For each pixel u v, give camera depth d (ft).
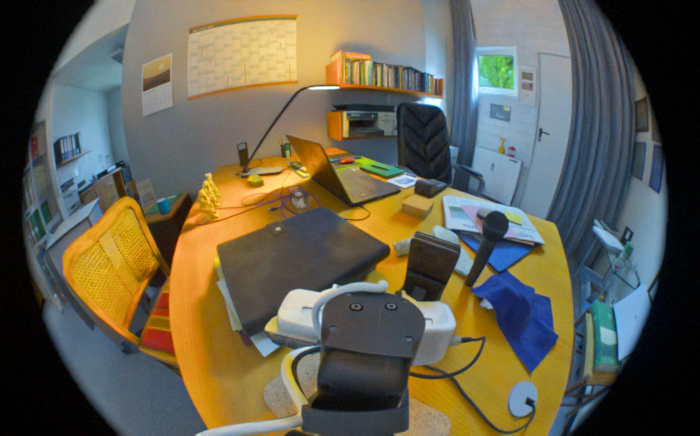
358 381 0.183
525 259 1.315
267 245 1.333
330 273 1.105
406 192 2.691
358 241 1.372
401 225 1.956
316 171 2.625
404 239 1.593
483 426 0.325
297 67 4.162
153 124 3.128
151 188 3.493
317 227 1.543
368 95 5.223
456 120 7.727
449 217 1.958
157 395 1.104
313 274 1.094
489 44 5.038
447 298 1.128
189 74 3.077
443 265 0.872
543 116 4.270
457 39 5.856
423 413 0.500
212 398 0.497
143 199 3.322
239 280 1.019
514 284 1.100
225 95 3.763
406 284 1.104
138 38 1.680
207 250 1.566
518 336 0.713
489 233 0.951
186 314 0.931
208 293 1.136
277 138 4.794
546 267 1.154
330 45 4.166
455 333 0.885
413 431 0.422
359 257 1.226
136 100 2.570
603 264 2.051
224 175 3.650
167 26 2.040
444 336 0.481
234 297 0.905
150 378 1.333
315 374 0.733
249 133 4.437
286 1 3.105
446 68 6.763
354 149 5.810
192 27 2.443
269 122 4.531
